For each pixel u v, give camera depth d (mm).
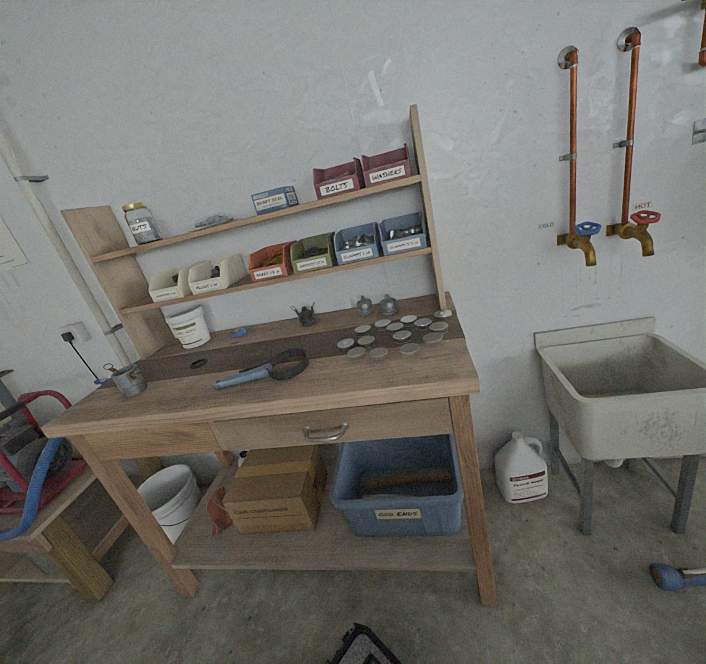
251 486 1160
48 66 1027
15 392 1658
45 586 1406
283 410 750
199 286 1064
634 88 822
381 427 768
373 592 1098
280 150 1031
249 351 1048
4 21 994
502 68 874
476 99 909
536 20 826
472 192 1003
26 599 1371
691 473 952
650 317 1069
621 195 952
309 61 927
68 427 879
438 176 999
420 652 933
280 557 1081
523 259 1061
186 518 1405
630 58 830
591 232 868
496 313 1146
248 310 1279
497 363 1222
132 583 1326
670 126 874
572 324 1124
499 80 885
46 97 1065
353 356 820
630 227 925
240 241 1170
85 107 1061
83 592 1278
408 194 1031
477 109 917
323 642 1006
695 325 1069
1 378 1631
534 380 1229
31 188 1128
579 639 883
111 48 983
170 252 1226
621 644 856
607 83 856
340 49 906
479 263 1085
